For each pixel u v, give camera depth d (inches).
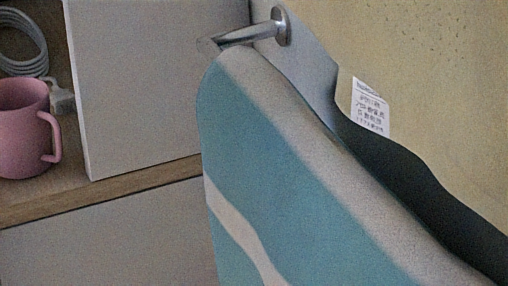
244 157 48.06
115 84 56.88
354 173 43.63
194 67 58.00
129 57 56.62
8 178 58.84
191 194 60.56
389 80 38.11
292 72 55.38
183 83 58.11
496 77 32.38
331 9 39.99
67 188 58.14
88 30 55.40
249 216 49.06
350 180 43.33
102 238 59.72
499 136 32.96
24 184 58.54
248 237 49.66
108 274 60.60
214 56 52.59
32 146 58.17
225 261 52.98
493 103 32.81
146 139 58.54
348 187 43.12
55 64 67.89
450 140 35.39
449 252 39.93
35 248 58.62
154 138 58.67
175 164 59.61
